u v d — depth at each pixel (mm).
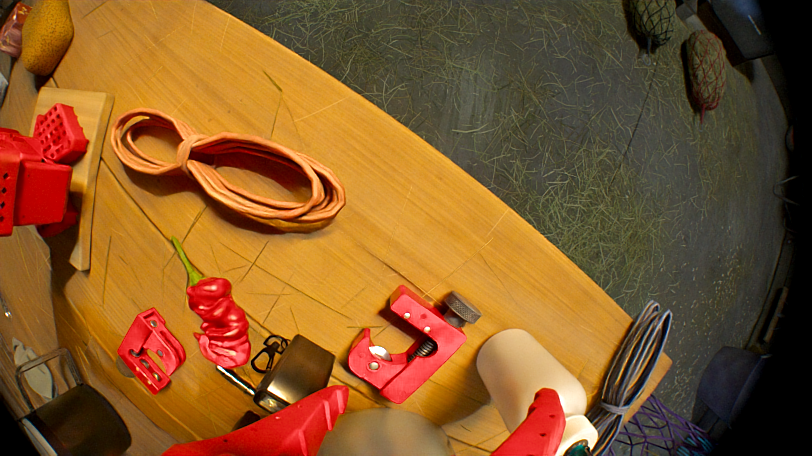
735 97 970
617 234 1002
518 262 168
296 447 65
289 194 172
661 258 990
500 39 1026
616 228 1002
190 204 174
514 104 1022
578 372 165
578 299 166
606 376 164
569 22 1018
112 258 176
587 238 1002
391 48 1036
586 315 166
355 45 1039
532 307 167
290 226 172
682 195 989
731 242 966
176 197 174
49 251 180
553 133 1016
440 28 1033
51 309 179
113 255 176
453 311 155
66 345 178
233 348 152
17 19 151
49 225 149
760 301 931
